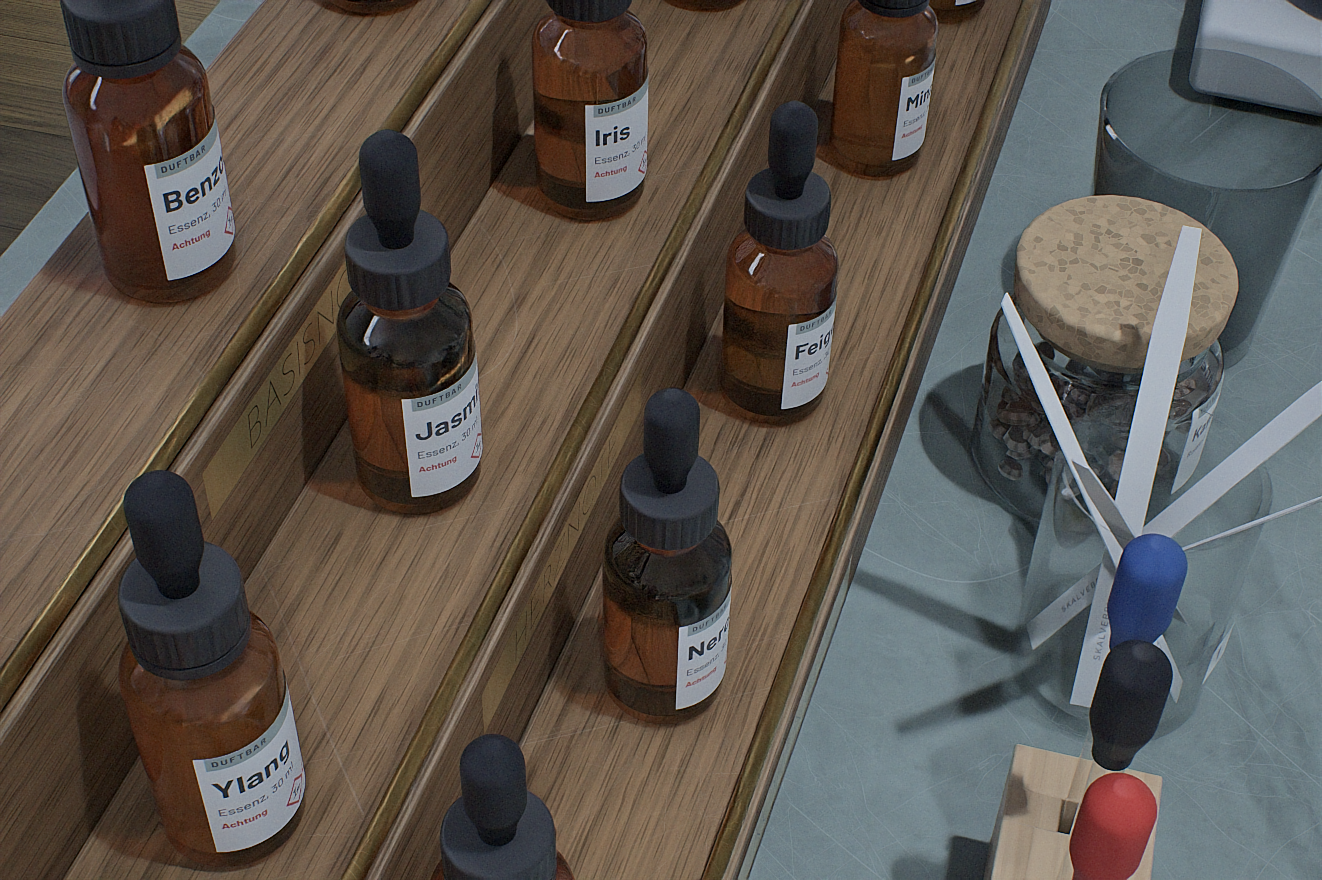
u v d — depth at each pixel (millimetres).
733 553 576
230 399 462
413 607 489
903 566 619
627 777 522
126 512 370
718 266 631
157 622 383
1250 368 683
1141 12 830
